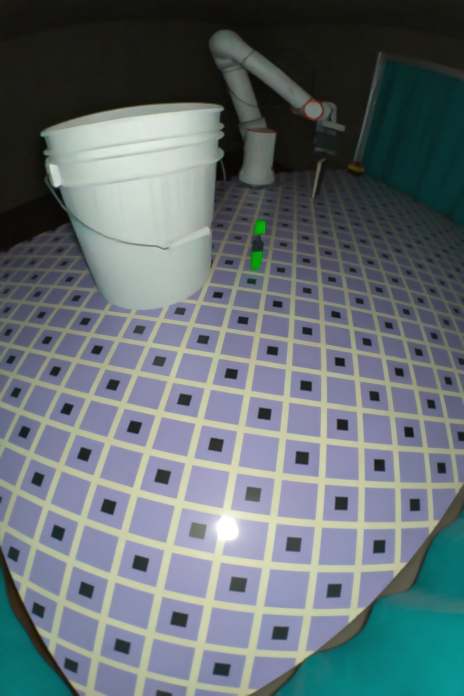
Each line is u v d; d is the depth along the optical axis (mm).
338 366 480
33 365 438
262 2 1442
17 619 189
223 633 230
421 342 532
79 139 256
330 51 2122
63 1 830
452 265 770
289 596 263
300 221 812
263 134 808
